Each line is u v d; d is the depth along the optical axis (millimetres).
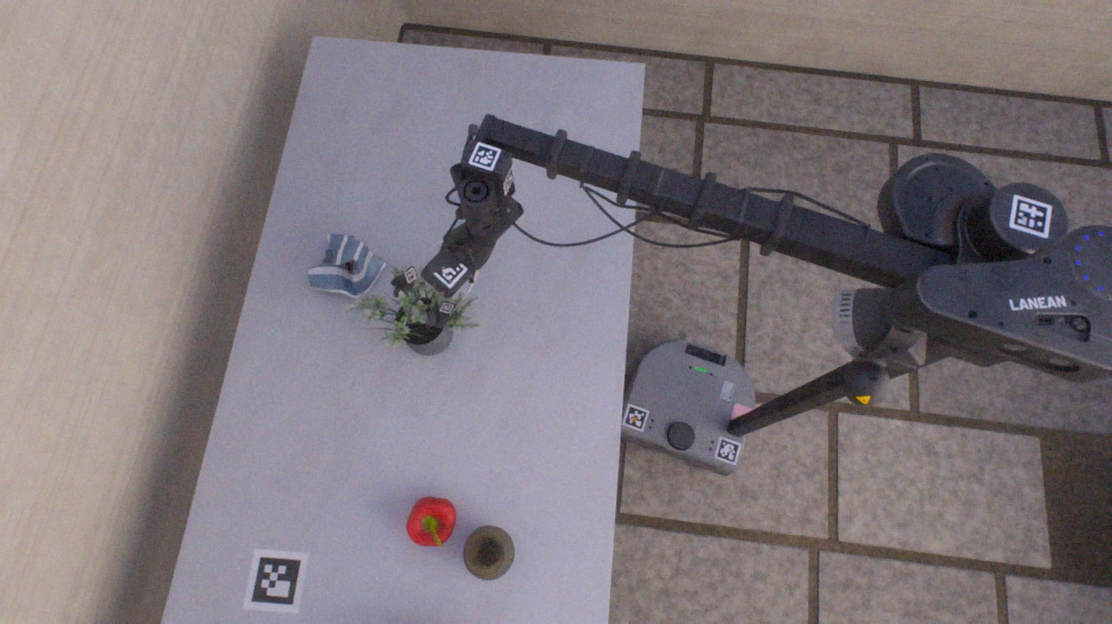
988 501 1845
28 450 944
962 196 754
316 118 1365
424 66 1408
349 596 1082
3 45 828
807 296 2031
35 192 903
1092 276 551
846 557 1796
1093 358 530
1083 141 2213
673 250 2075
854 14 2047
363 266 1212
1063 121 2237
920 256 731
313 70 1402
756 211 749
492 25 2304
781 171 2166
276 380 1193
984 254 705
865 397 660
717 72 2285
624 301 1247
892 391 1941
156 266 1176
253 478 1139
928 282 550
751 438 1894
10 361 896
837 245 734
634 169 760
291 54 1573
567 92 1391
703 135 2213
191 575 1090
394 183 1320
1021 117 2240
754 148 2192
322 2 1702
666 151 2186
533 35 2327
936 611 1756
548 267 1267
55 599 1030
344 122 1363
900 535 1815
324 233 1285
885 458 1880
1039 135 2218
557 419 1176
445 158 1339
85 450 1056
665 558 1791
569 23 2246
